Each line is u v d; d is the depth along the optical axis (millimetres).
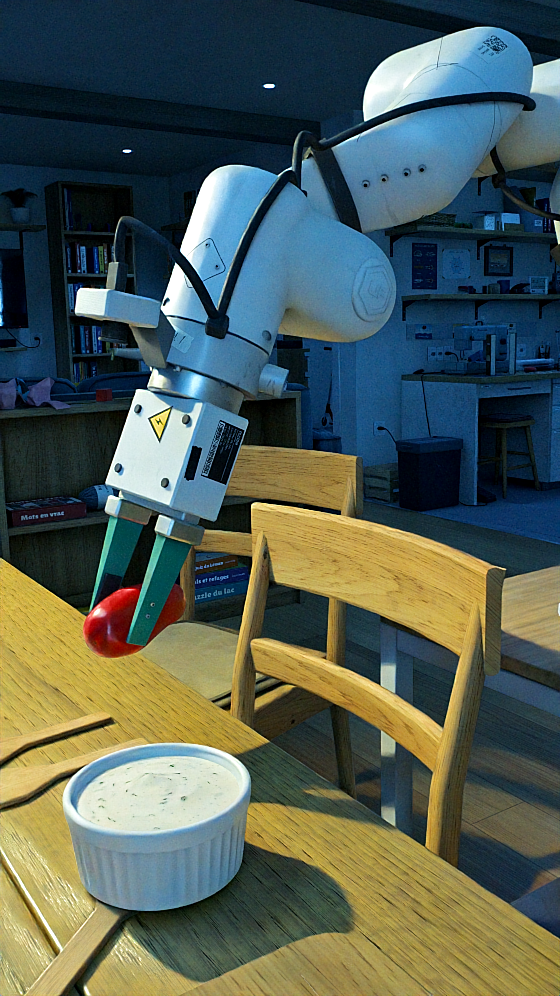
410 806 1089
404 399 5536
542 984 349
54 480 3002
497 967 359
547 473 5506
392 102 686
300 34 3781
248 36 3790
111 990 352
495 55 688
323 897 406
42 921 395
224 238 529
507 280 5690
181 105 4847
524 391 5265
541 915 1151
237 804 404
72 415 3006
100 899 400
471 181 5637
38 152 6019
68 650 738
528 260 6009
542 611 1032
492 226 5538
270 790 503
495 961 362
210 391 535
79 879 424
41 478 2977
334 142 656
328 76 4408
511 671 892
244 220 529
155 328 518
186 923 391
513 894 1602
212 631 1625
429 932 381
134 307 502
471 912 393
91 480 3074
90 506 2940
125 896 393
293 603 3362
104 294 492
